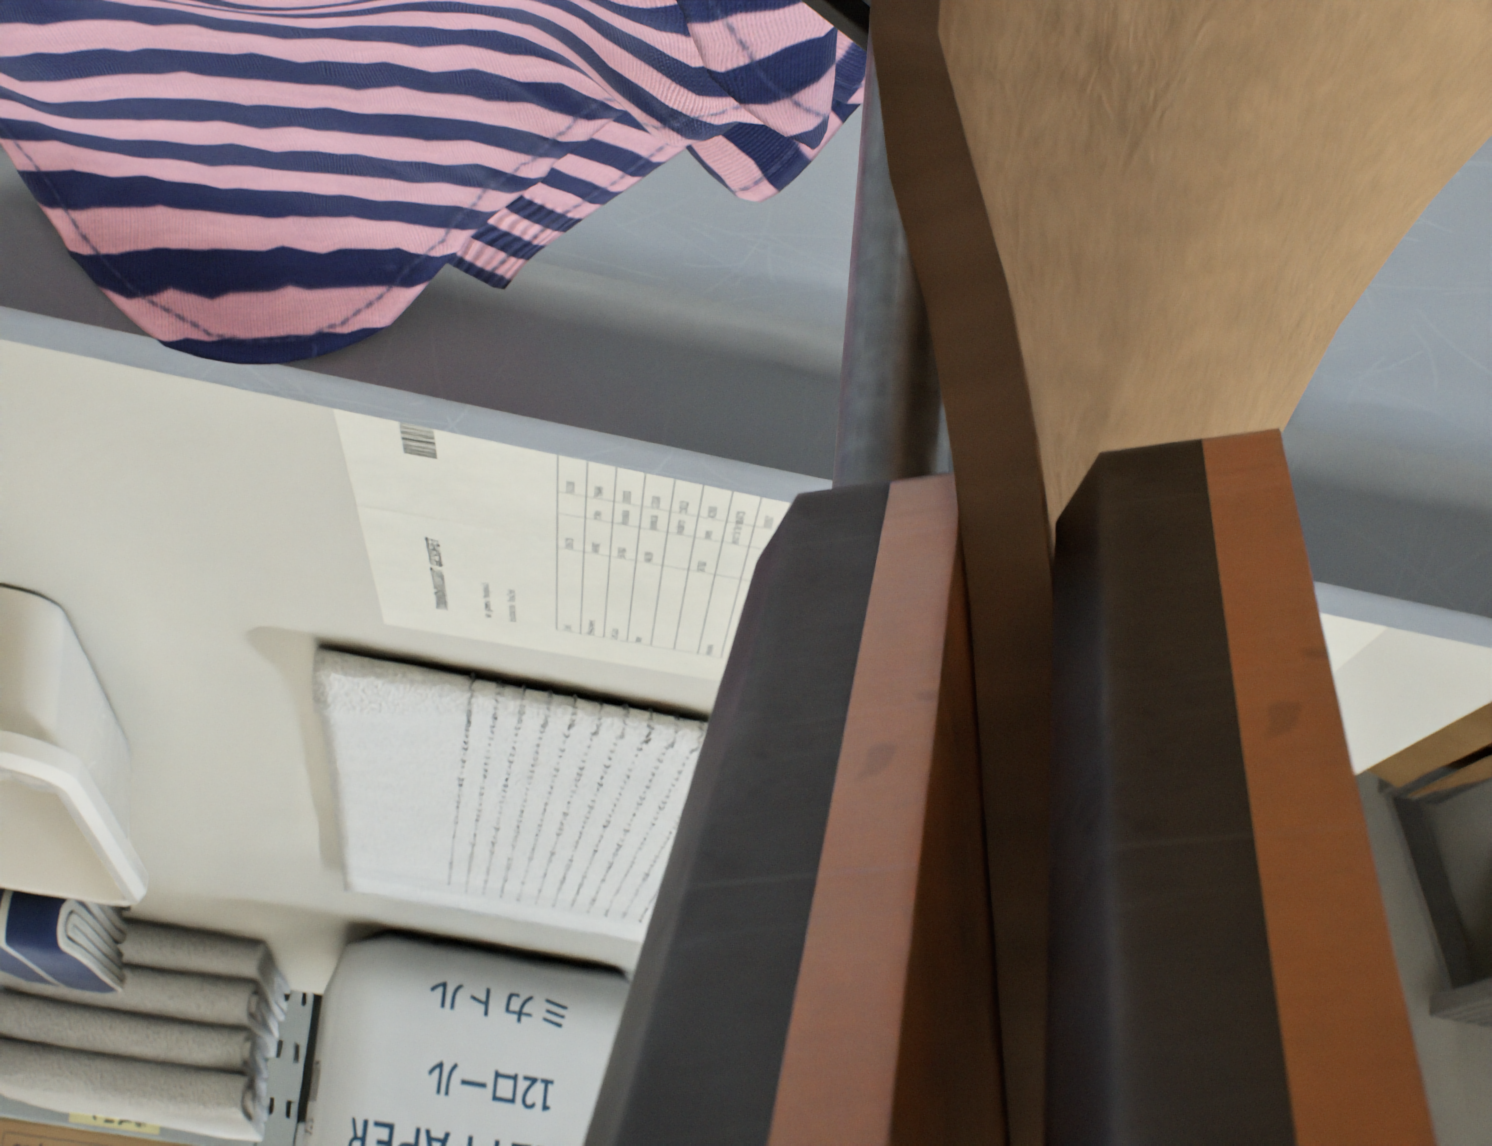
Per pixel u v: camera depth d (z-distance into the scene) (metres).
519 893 1.068
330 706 0.733
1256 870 0.055
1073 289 0.089
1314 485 0.391
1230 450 0.079
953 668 0.073
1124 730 0.063
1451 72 0.122
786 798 0.063
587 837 0.927
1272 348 0.114
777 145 0.291
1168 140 0.092
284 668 0.768
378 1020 1.225
